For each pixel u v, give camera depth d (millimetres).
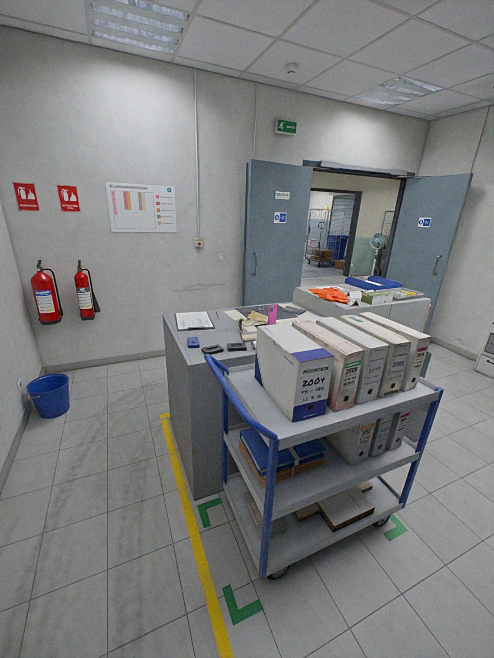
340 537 1387
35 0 1756
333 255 9716
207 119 2709
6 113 2177
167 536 1525
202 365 1410
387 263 4331
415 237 3821
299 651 1144
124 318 3043
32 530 1529
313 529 1414
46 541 1482
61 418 2330
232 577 1366
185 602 1273
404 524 1629
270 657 1125
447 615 1263
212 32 2008
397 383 1259
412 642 1179
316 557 1458
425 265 3743
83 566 1385
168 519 1610
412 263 3903
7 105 2165
